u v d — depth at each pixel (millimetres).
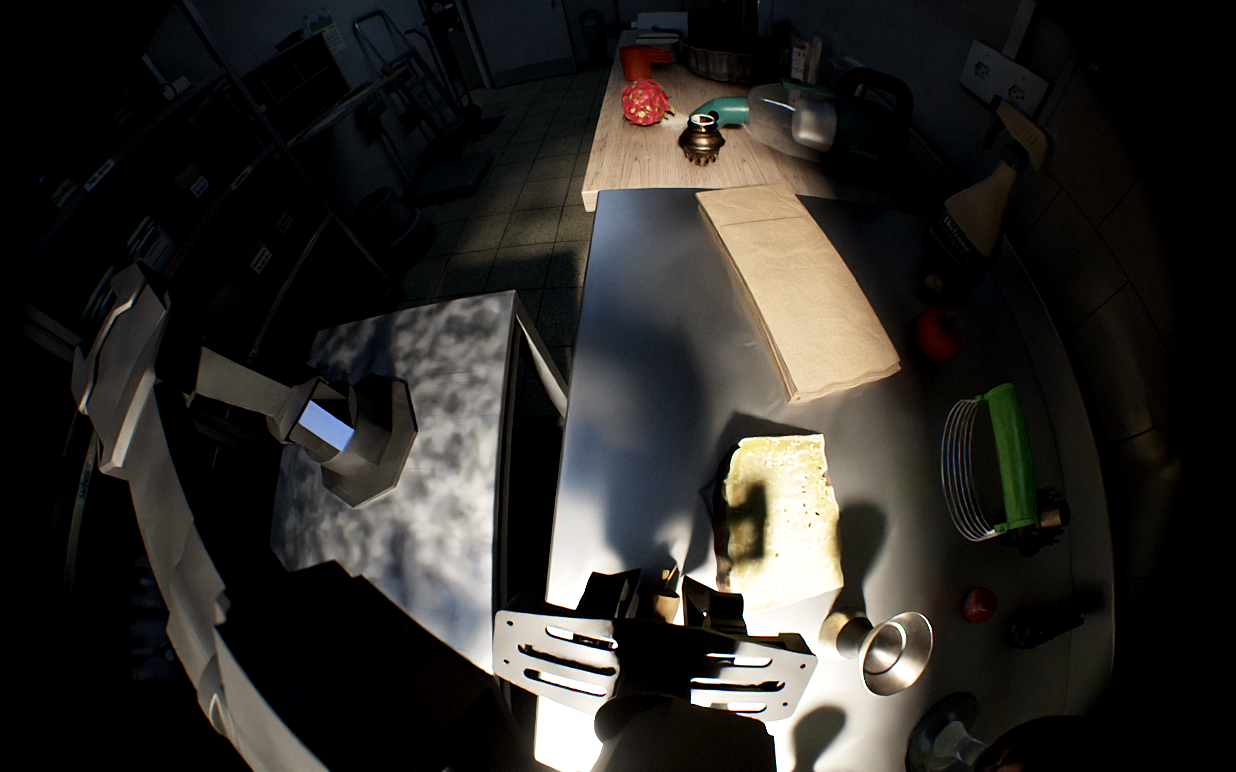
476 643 333
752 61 546
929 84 321
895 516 224
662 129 542
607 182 479
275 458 930
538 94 2798
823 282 305
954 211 262
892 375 277
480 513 405
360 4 1080
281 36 731
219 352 185
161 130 334
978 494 207
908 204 403
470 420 462
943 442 231
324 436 363
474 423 459
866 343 271
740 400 292
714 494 254
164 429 62
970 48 189
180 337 89
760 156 477
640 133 542
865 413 267
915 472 234
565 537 263
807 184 436
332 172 1450
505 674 131
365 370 532
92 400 57
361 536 406
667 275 360
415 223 1710
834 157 399
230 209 878
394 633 50
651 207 412
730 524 219
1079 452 151
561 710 199
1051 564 141
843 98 336
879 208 376
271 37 682
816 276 309
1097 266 120
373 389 500
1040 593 134
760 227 345
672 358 318
